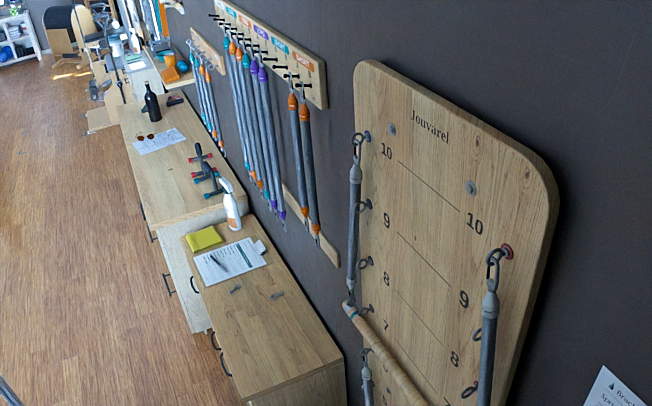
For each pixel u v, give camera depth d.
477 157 0.693
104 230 3.872
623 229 0.539
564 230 0.630
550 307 0.699
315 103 1.255
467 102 0.738
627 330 0.572
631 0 0.443
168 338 2.934
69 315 3.136
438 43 0.755
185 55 3.168
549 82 0.577
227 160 2.864
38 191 4.453
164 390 2.632
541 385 0.769
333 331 1.868
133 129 3.280
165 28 3.292
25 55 7.927
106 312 3.140
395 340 1.198
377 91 0.902
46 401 2.598
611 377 0.615
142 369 2.755
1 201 4.369
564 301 0.667
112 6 7.808
